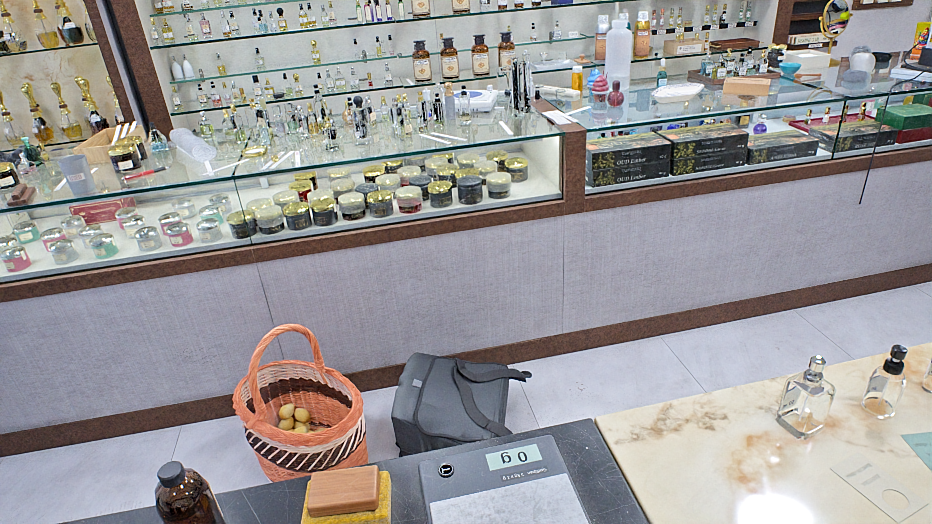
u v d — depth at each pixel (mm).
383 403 2051
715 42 3114
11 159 1874
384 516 555
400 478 619
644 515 561
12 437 1899
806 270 2288
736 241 2144
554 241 1980
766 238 2167
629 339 2256
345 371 2056
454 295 1999
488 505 554
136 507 1718
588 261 2048
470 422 1693
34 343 1764
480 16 2980
